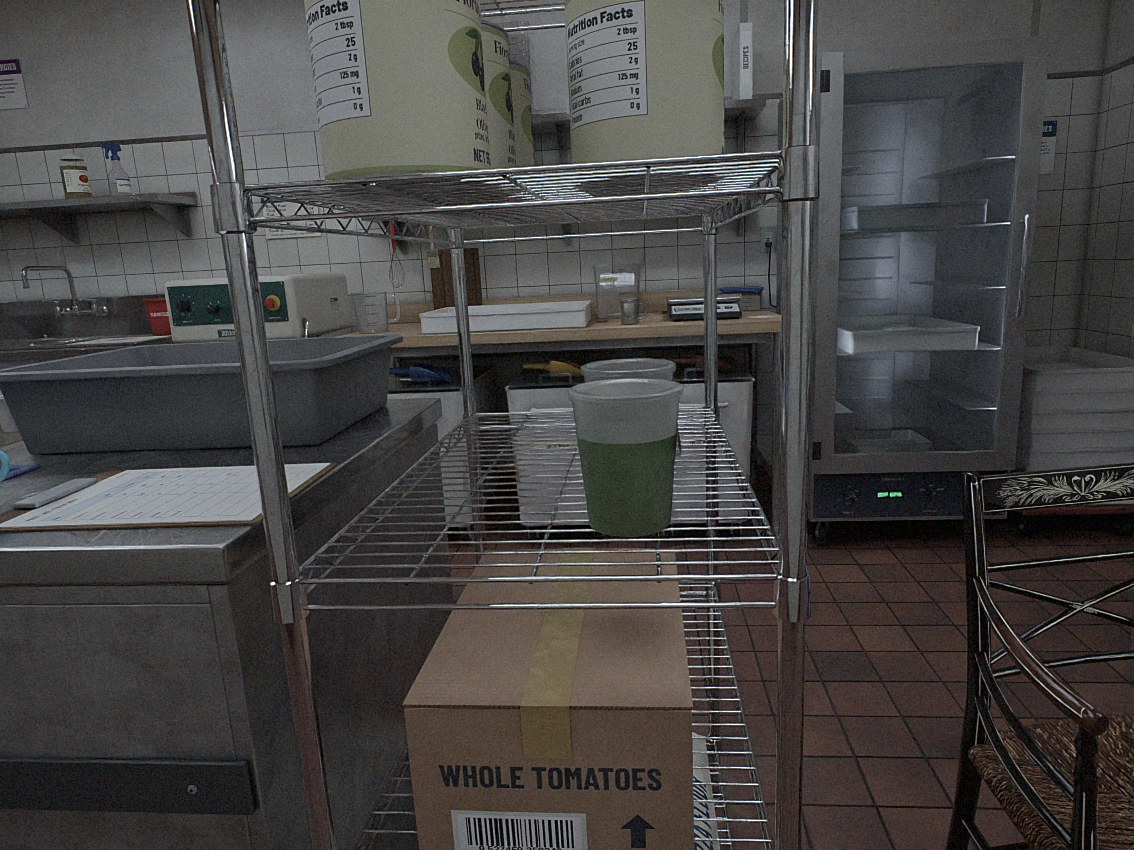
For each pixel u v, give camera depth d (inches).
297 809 32.60
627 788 29.73
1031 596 42.21
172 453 42.52
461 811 30.70
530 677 31.29
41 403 42.51
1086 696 74.40
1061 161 126.96
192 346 55.28
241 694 28.65
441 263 132.35
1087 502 41.61
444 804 30.69
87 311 145.00
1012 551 110.17
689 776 29.34
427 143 25.02
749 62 117.56
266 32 133.93
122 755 29.78
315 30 24.96
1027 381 110.05
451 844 31.12
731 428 112.28
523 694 30.07
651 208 43.69
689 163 23.02
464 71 25.58
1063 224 129.11
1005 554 109.23
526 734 29.55
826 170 99.06
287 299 117.32
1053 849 35.13
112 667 28.90
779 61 127.46
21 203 132.69
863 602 96.81
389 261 141.09
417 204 34.38
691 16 26.33
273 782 30.63
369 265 141.58
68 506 32.58
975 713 42.05
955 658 82.46
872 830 58.64
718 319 114.87
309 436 42.24
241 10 133.48
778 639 26.09
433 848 31.21
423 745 30.14
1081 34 122.52
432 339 112.97
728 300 116.53
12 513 32.13
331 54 24.63
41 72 139.10
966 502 40.61
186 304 117.87
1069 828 36.31
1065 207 128.49
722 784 35.64
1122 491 41.81
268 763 30.27
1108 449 108.52
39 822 30.91
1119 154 119.75
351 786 38.45
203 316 118.99
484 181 25.93
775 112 129.29
